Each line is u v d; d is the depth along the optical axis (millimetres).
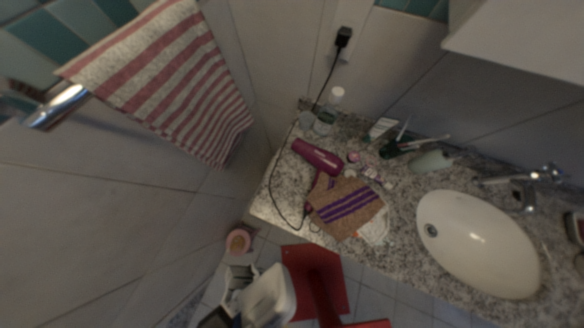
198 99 281
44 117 140
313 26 337
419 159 479
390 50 322
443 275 411
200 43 246
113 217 298
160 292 543
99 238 288
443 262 541
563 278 416
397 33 293
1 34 143
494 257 524
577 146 350
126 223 327
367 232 410
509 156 445
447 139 476
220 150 413
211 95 311
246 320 217
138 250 384
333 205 413
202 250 747
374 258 421
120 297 385
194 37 231
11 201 182
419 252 430
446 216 614
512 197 498
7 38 146
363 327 460
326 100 525
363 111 505
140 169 312
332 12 302
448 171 526
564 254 439
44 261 228
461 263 543
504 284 463
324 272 1103
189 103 262
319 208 404
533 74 272
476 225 573
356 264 1138
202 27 237
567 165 401
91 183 246
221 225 862
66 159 211
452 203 588
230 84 349
